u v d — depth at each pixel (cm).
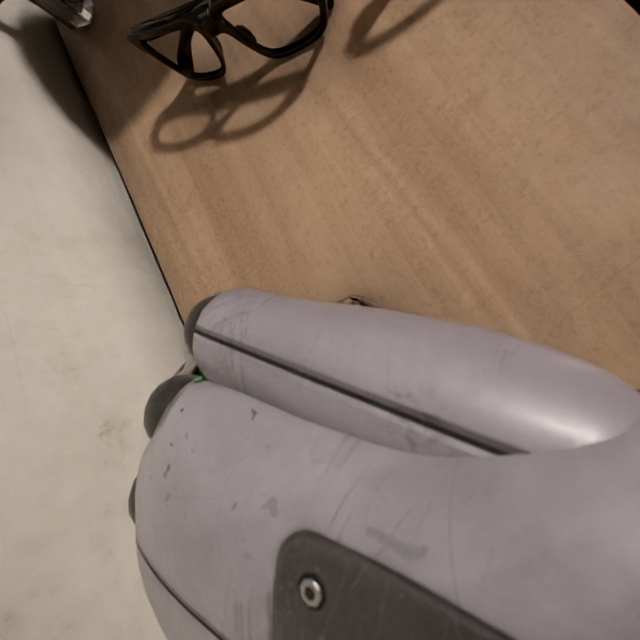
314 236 19.1
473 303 15.2
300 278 19.6
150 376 21.6
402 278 16.7
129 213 28.4
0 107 23.4
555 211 13.6
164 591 5.0
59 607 13.0
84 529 14.8
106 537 15.3
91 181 26.7
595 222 13.0
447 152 15.5
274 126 20.2
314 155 18.9
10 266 18.2
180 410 5.3
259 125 20.8
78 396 17.4
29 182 22.0
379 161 17.1
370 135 17.3
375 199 17.3
